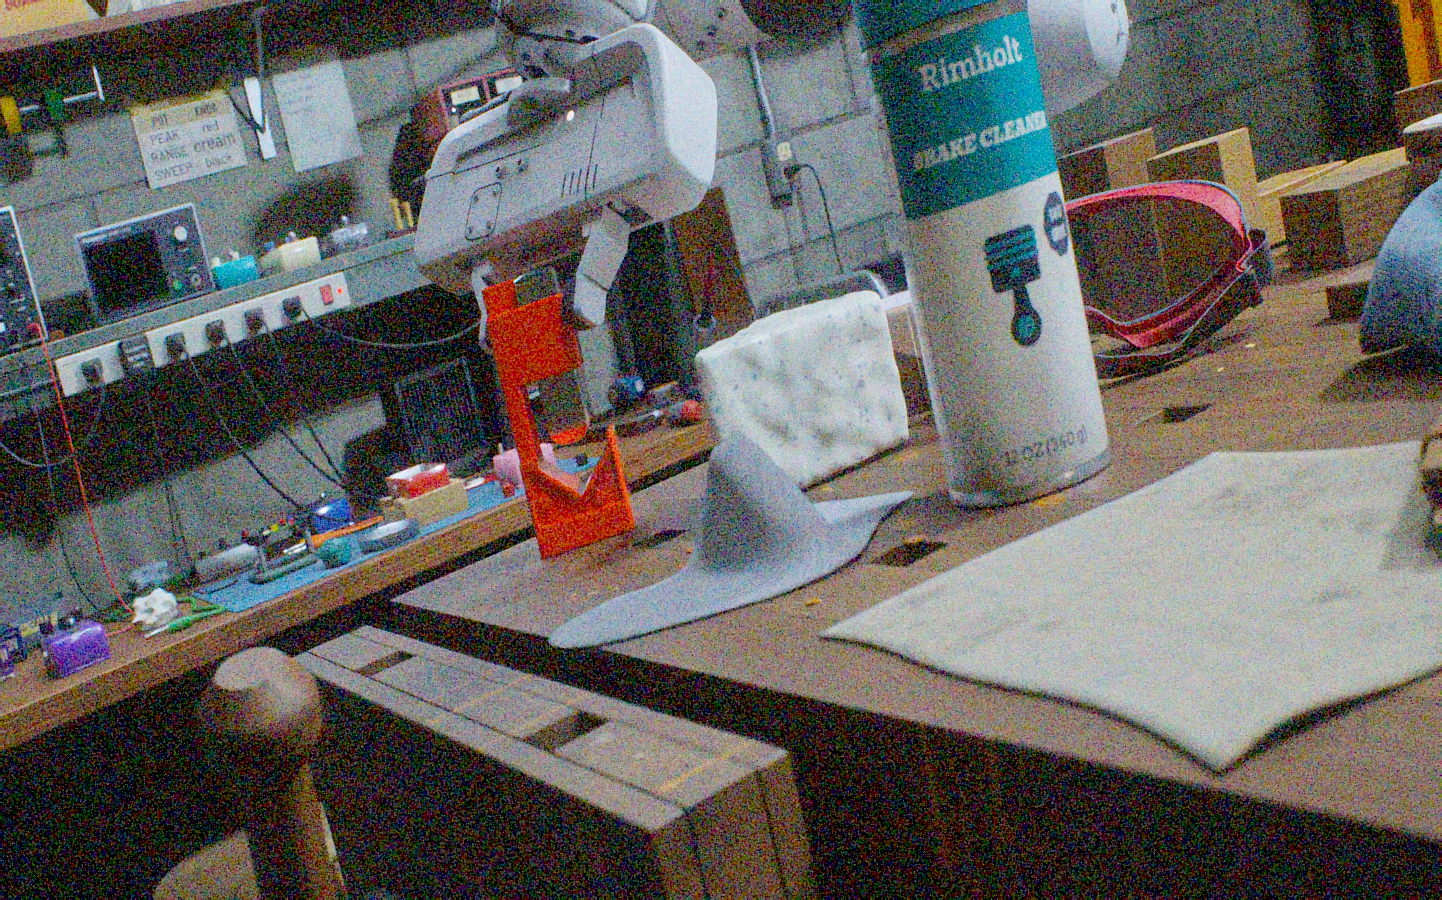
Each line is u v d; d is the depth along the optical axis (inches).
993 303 20.35
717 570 21.92
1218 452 19.61
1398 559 13.81
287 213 98.06
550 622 23.23
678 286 102.41
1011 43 20.09
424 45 103.15
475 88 96.74
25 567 89.61
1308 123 153.62
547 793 15.87
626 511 28.57
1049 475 20.62
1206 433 21.10
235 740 17.00
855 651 16.72
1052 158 20.71
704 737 15.57
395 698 21.70
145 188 93.47
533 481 28.55
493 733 18.29
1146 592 15.28
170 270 86.30
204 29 91.51
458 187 31.05
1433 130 30.47
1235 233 26.95
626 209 28.52
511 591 26.69
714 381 25.72
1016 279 20.27
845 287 102.53
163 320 84.14
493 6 30.02
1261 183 39.29
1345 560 14.25
